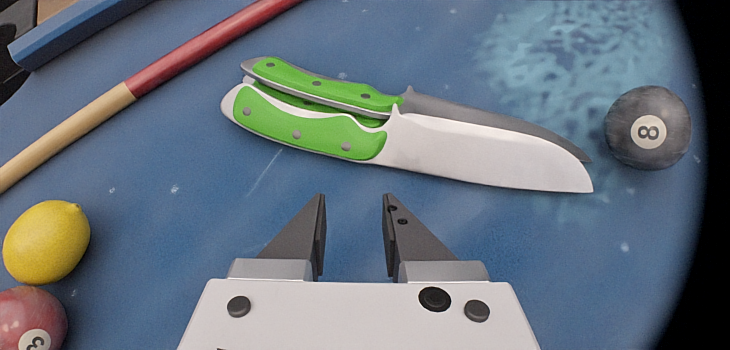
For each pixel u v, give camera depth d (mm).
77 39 396
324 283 92
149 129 307
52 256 209
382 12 337
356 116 256
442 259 113
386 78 290
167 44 372
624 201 201
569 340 169
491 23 305
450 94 270
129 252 244
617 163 215
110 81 356
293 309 85
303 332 79
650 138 174
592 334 167
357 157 240
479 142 217
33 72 402
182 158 282
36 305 188
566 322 174
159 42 377
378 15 336
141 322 215
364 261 213
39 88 379
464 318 78
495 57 283
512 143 211
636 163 189
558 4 306
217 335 79
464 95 267
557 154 204
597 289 179
